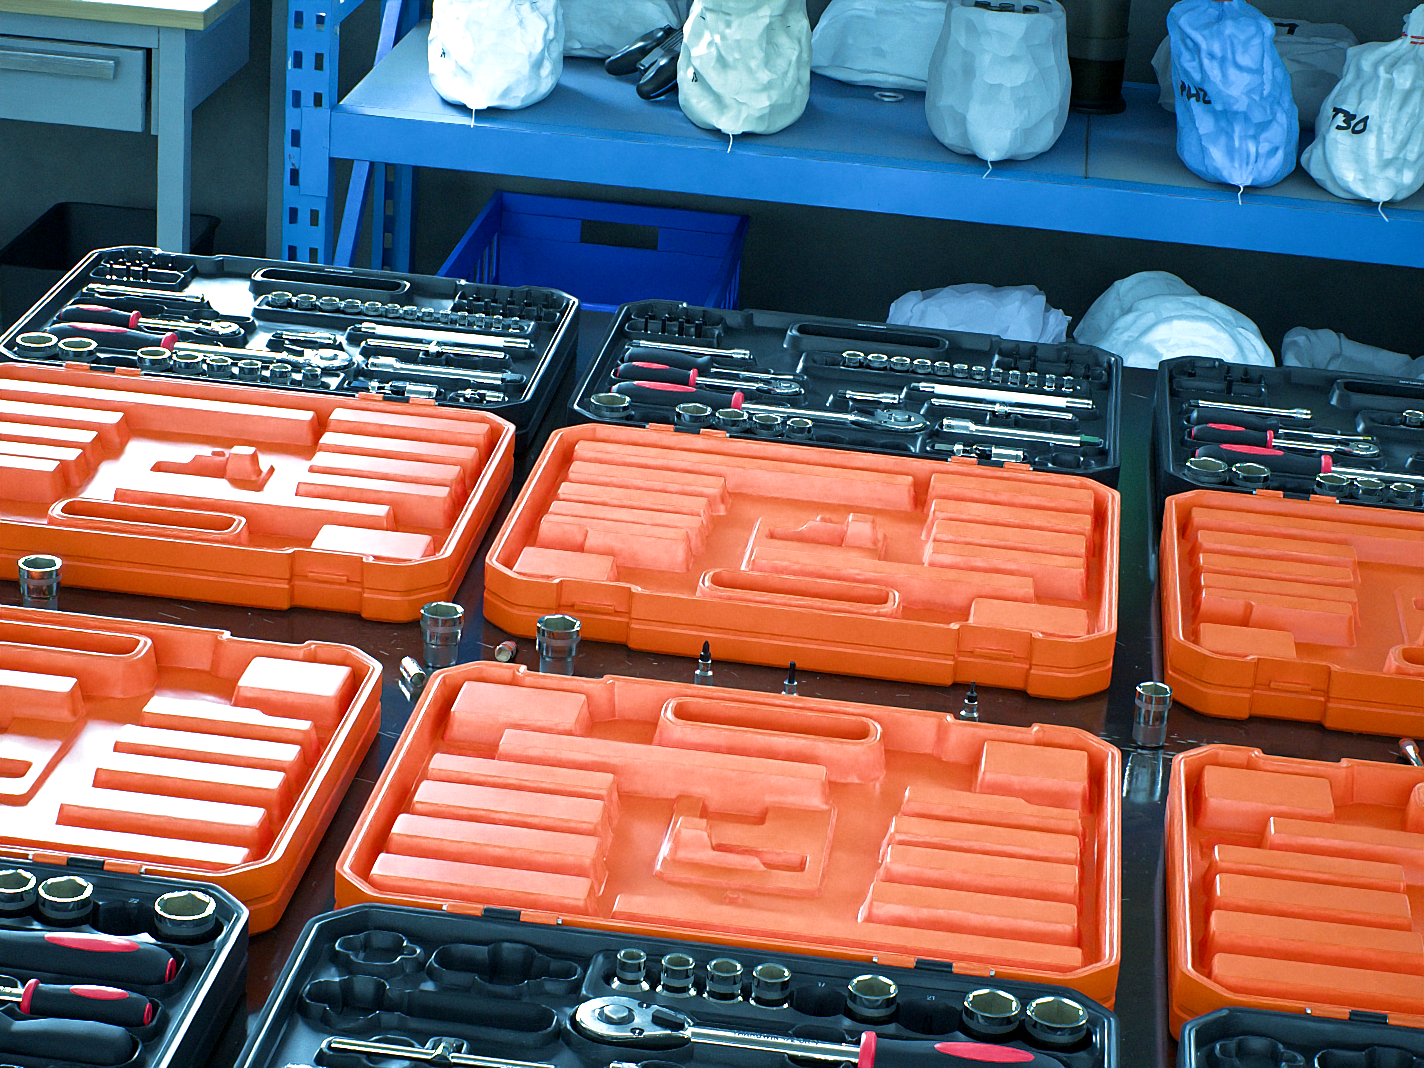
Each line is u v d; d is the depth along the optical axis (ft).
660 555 7.655
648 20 14.200
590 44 14.265
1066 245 15.407
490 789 6.330
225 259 9.481
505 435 8.233
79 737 6.588
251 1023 5.714
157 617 7.358
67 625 6.915
